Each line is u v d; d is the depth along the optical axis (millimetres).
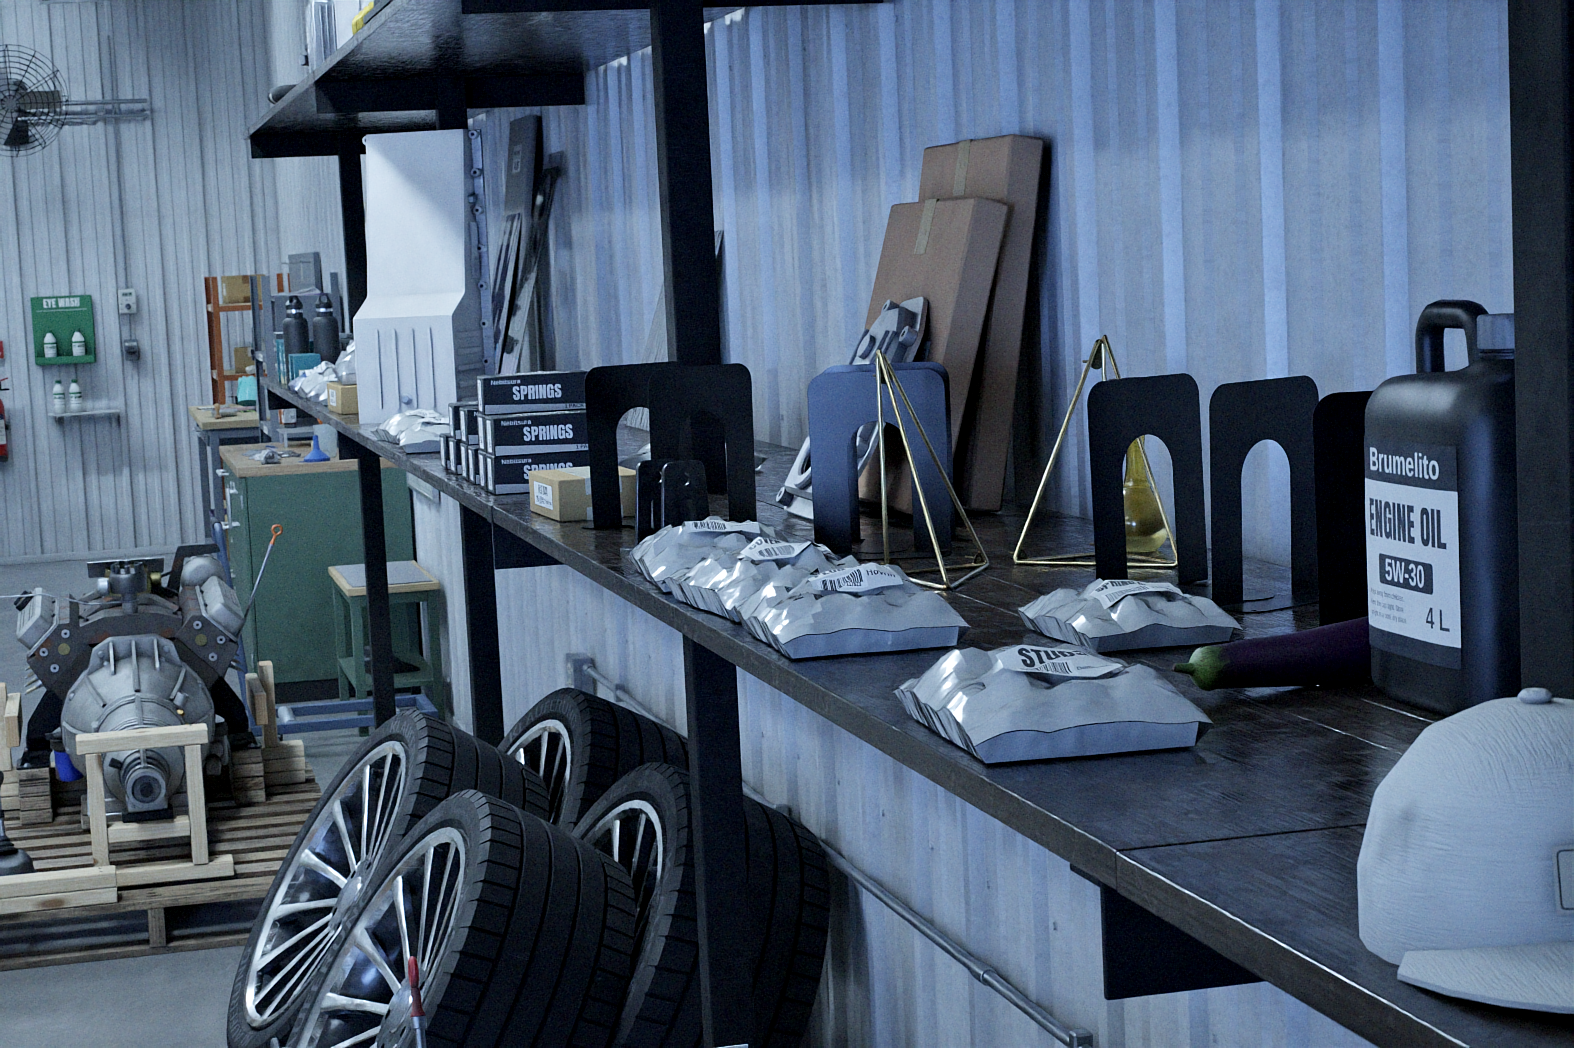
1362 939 1307
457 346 5890
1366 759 1743
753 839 4445
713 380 3330
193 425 16142
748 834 4450
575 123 6545
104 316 15962
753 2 3888
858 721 2028
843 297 4298
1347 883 1421
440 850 4582
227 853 7171
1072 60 3249
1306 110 2672
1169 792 1670
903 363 3118
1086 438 3295
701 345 3848
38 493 15954
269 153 8448
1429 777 1263
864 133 4187
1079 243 3271
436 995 4125
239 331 16154
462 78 6122
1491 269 2347
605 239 6267
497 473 3984
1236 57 2831
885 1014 4412
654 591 2774
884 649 2282
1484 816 1228
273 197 16120
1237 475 2454
